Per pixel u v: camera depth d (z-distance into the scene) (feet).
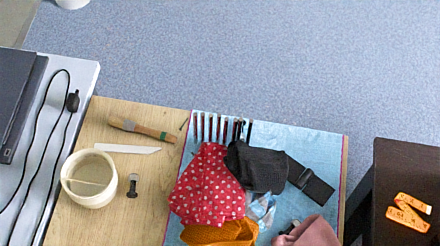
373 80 7.366
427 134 6.981
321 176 3.929
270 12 7.893
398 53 7.607
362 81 7.352
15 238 3.633
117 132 4.052
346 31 7.768
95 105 4.160
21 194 3.786
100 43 7.513
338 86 7.298
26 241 3.625
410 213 3.746
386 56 7.573
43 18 7.693
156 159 3.954
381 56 7.570
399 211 3.697
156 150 3.971
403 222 3.696
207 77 7.296
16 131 3.965
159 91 7.161
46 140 3.999
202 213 3.533
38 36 7.535
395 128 7.009
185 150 3.994
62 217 3.715
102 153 3.663
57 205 3.756
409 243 3.643
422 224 3.657
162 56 7.441
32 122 4.068
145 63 7.374
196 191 3.678
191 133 4.066
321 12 7.926
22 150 3.952
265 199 3.626
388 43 7.688
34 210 3.733
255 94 7.190
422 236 3.670
